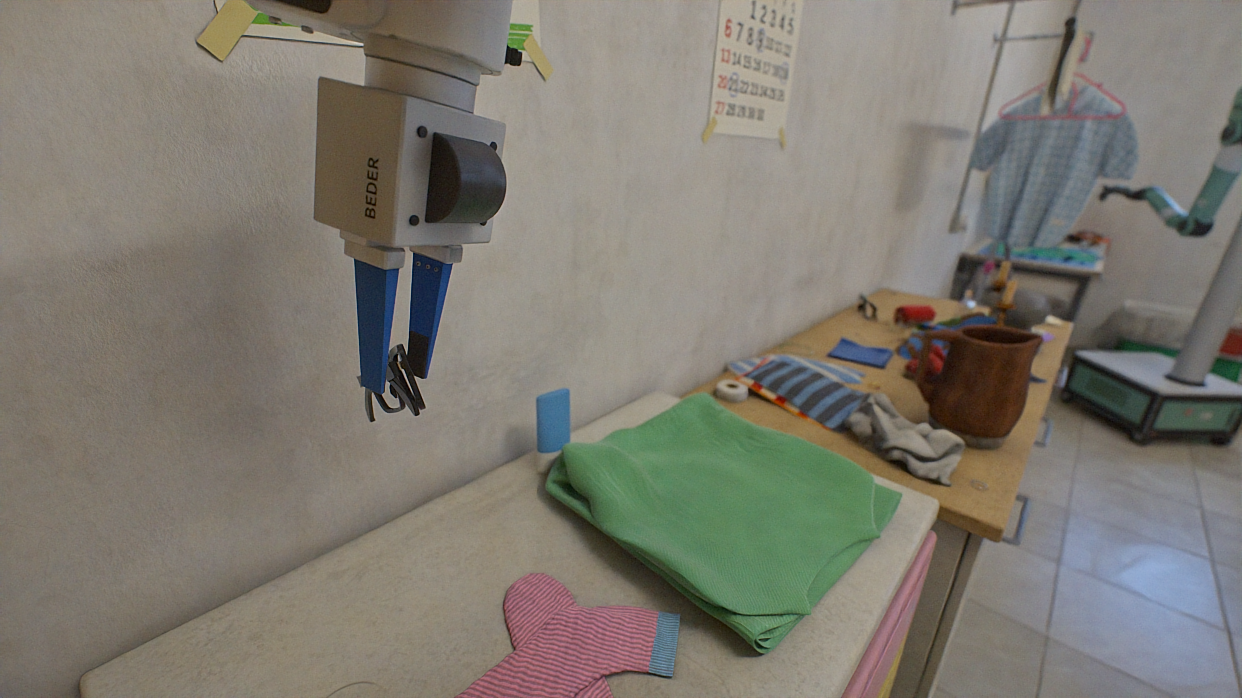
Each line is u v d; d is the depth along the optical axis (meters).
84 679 0.415
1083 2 3.248
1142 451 2.586
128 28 0.356
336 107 0.288
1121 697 1.406
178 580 0.466
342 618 0.472
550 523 0.596
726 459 0.696
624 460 0.622
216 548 0.481
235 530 0.489
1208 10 2.949
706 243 0.952
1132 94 3.211
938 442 0.777
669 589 0.515
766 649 0.452
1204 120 3.055
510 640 0.457
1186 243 3.220
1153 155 3.217
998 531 0.684
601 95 0.677
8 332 0.352
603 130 0.696
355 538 0.583
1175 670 1.487
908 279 2.127
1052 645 1.545
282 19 0.294
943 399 0.863
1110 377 2.769
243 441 0.474
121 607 0.440
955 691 1.402
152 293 0.401
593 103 0.671
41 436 0.377
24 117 0.334
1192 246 3.207
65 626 0.416
